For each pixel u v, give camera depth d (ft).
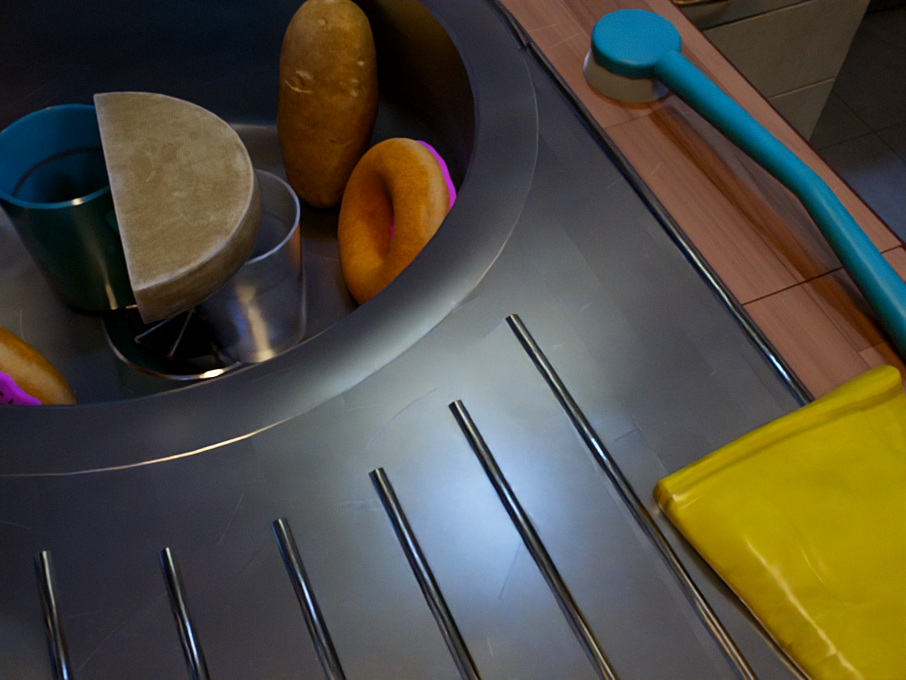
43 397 1.441
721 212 1.362
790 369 1.195
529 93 1.491
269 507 1.055
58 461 1.079
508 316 1.223
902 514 1.007
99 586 0.995
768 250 1.322
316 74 1.730
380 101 1.934
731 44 3.475
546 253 1.293
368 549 1.029
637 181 1.371
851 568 0.979
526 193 1.359
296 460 1.091
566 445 1.115
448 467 1.092
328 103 1.756
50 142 1.750
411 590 1.004
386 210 1.798
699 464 1.064
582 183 1.376
